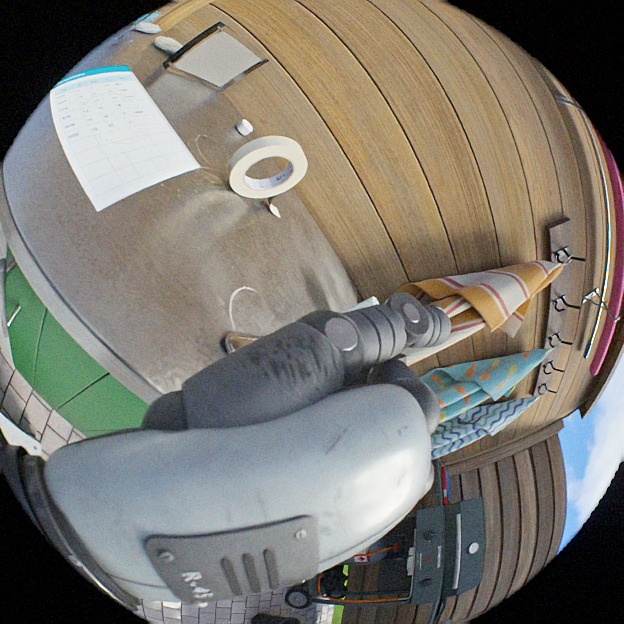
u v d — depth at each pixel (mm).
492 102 298
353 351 89
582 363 765
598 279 484
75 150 99
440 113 353
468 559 670
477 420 915
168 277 165
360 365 94
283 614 750
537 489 953
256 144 228
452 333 554
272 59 314
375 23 230
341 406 68
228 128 327
